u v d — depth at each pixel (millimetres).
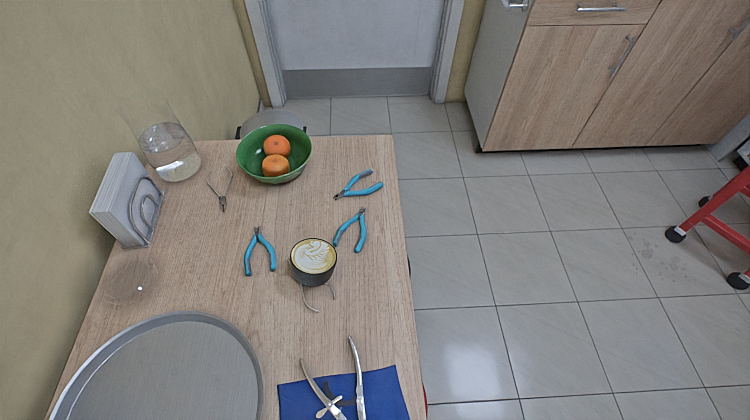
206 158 912
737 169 1925
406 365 640
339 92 2177
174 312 667
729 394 1308
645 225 1717
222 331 668
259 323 679
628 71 1530
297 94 2172
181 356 642
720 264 1605
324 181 874
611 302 1499
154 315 685
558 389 1311
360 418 580
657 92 1626
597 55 1461
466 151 1976
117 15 844
